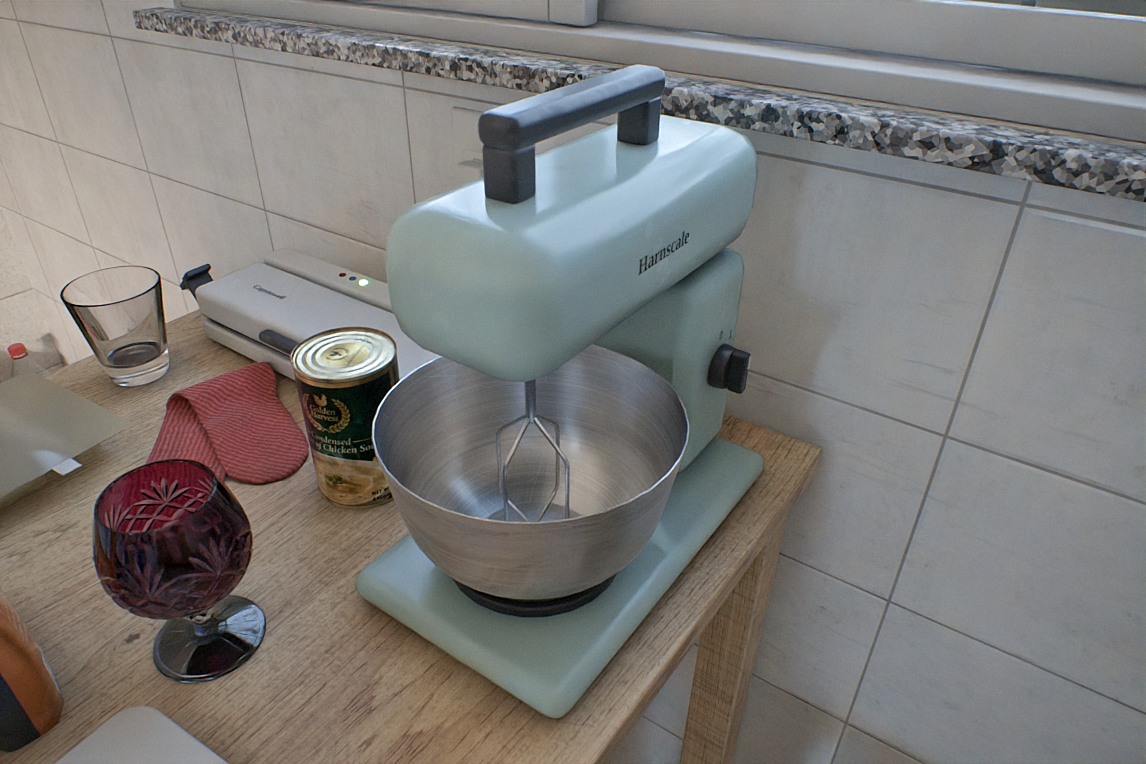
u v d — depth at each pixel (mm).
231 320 805
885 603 769
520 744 465
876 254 619
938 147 517
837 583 793
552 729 473
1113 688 666
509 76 693
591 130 720
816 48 634
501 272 362
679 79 634
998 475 642
